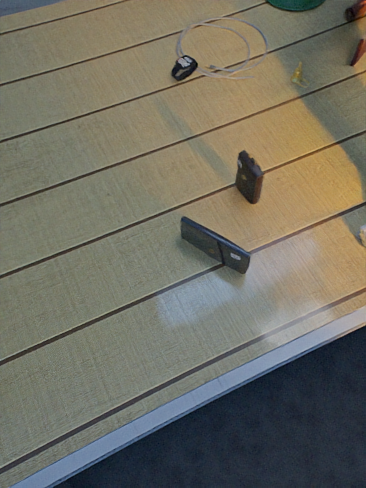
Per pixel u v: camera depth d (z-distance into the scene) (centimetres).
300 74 146.6
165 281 116.6
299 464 168.1
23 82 147.0
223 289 115.9
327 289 116.4
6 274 116.9
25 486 96.2
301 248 121.7
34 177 130.7
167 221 124.9
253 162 116.3
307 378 181.6
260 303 114.4
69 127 139.3
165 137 138.4
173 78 149.4
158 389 104.5
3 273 117.0
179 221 124.9
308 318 112.8
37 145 135.9
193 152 136.0
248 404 176.7
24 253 119.7
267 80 149.6
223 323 111.8
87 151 135.3
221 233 123.4
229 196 129.0
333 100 145.9
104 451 99.0
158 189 129.7
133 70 150.7
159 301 114.1
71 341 109.2
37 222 124.0
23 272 117.2
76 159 133.9
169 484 164.4
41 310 112.6
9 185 129.2
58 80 147.8
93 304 113.5
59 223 124.0
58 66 150.5
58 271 117.5
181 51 154.2
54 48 154.1
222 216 125.9
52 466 97.7
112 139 137.6
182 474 165.8
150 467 166.6
